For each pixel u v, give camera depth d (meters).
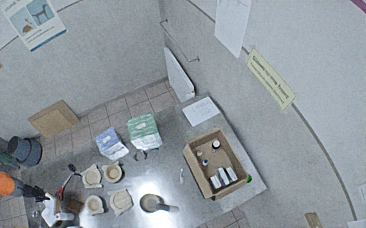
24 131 1.926
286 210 0.761
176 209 0.832
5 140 1.803
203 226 1.549
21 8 0.858
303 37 0.373
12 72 1.238
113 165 0.974
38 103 1.720
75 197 0.916
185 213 0.854
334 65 0.315
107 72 1.883
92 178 0.967
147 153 1.030
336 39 0.277
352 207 0.327
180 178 0.947
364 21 0.175
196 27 0.975
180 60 1.591
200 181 0.852
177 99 2.277
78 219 0.851
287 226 0.784
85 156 1.042
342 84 0.311
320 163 0.466
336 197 0.406
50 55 1.362
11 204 1.658
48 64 1.424
